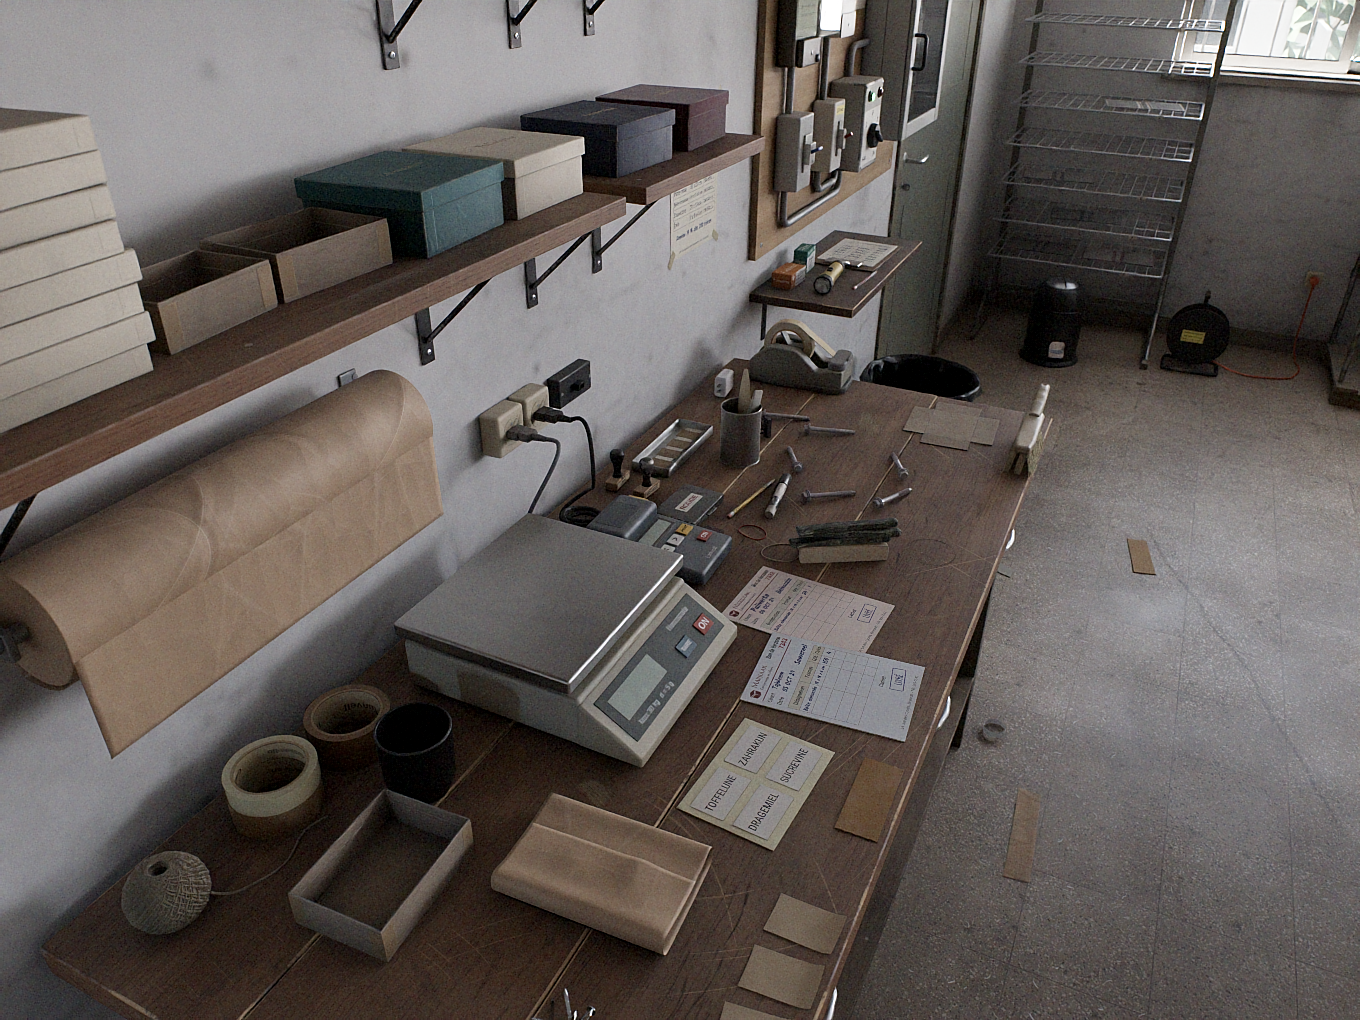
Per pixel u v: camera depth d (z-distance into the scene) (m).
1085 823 2.206
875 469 1.819
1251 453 3.760
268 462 0.962
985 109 4.410
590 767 1.175
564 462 1.724
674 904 0.983
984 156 4.644
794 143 2.193
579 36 1.471
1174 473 3.617
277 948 0.964
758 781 1.157
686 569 1.487
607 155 1.276
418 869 1.044
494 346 1.458
